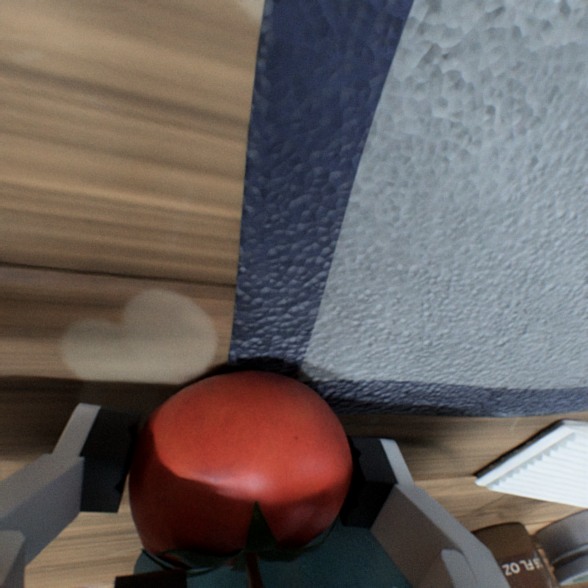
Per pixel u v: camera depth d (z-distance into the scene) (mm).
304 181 77
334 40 62
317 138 72
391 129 73
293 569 158
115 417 95
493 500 277
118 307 93
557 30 67
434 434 178
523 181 88
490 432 189
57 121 63
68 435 87
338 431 102
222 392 94
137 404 120
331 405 140
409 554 99
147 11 56
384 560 166
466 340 128
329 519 94
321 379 127
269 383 98
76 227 77
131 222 78
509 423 186
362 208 84
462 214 91
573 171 89
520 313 123
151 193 75
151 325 99
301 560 161
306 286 97
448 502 259
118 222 78
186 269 89
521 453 204
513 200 91
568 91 75
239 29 60
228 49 61
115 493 90
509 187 89
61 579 220
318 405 101
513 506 300
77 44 57
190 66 62
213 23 58
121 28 57
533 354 143
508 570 306
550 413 183
